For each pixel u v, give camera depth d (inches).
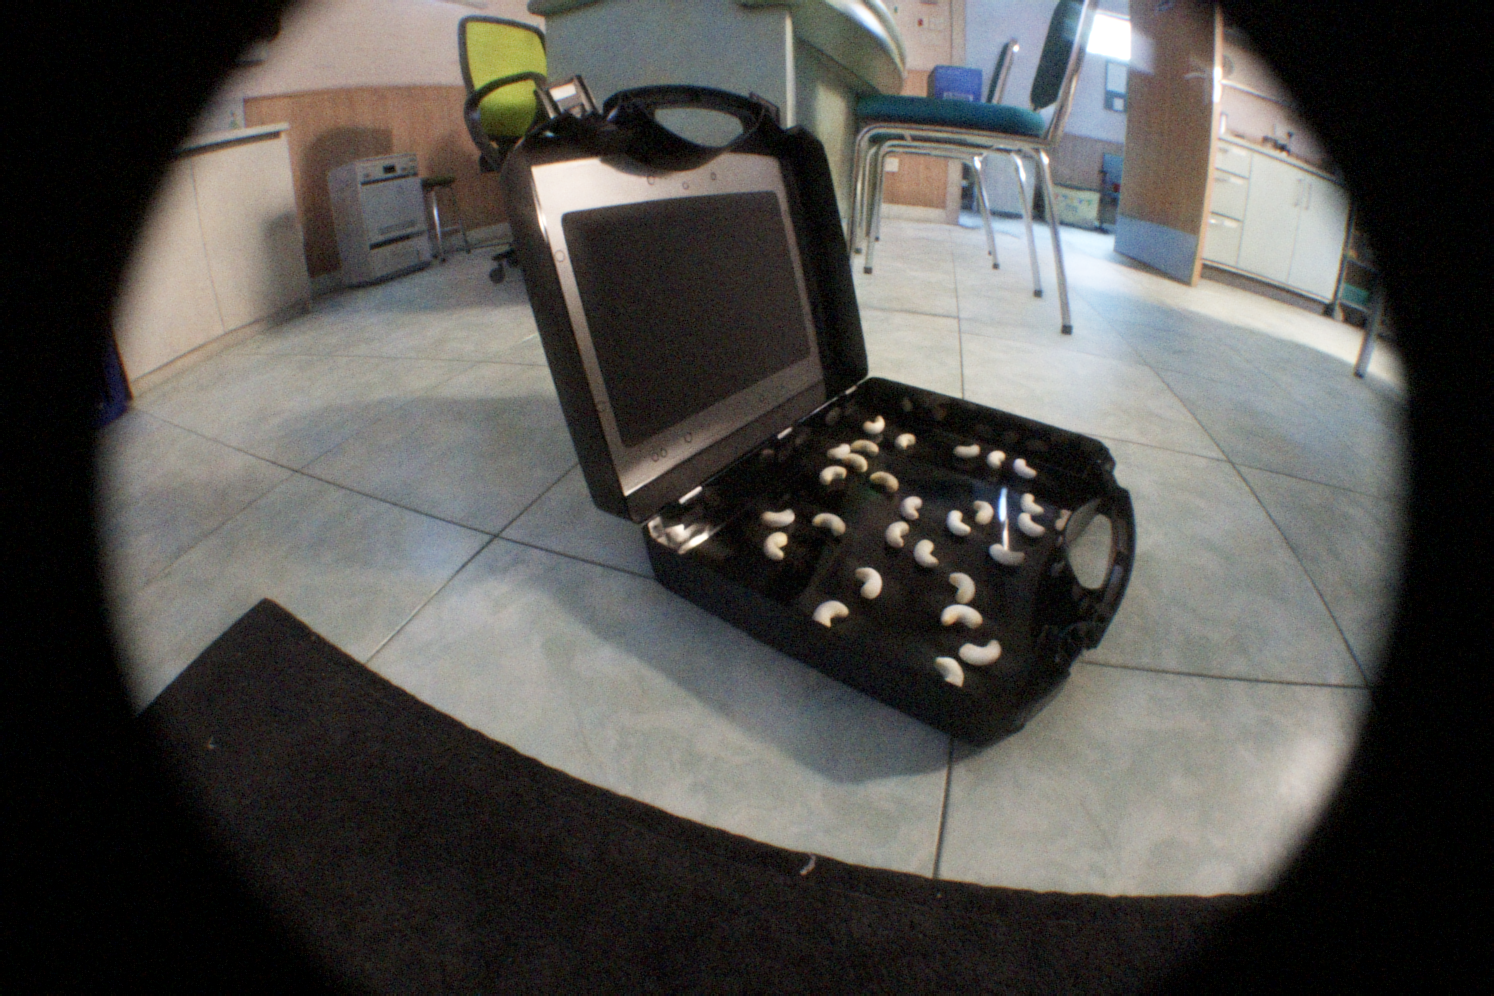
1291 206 74.56
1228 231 84.62
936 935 7.54
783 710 12.56
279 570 16.29
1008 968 6.72
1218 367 36.63
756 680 13.37
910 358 33.93
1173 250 82.52
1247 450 23.65
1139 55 81.86
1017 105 177.62
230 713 10.44
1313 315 80.97
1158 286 72.06
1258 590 14.48
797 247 23.99
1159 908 6.95
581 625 14.95
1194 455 23.21
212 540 17.62
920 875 8.70
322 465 23.40
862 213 69.47
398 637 14.10
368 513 19.69
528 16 105.44
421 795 9.76
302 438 26.38
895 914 8.01
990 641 13.56
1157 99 78.82
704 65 35.70
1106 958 6.38
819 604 15.53
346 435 26.36
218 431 28.51
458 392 30.81
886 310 44.59
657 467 18.70
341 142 73.18
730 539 18.20
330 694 11.76
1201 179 68.58
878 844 9.49
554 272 13.00
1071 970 6.38
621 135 15.06
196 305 46.47
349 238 74.36
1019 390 29.69
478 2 88.63
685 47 35.24
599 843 9.35
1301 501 19.06
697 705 12.70
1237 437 25.04
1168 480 21.05
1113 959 6.32
